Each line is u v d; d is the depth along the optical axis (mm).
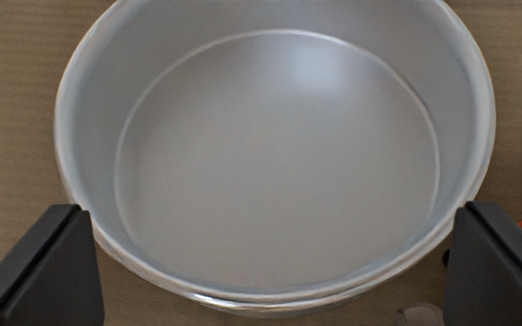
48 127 283
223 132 273
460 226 106
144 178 262
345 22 284
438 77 246
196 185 258
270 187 255
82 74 232
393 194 248
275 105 279
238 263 237
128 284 237
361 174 255
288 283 231
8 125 286
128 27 253
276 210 248
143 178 262
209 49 301
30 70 304
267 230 244
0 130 284
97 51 239
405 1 244
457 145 225
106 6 326
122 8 247
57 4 330
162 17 267
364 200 248
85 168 217
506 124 264
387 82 281
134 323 228
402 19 253
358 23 279
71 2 330
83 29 317
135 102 283
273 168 260
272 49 298
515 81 276
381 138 264
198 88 288
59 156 207
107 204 233
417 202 245
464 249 104
